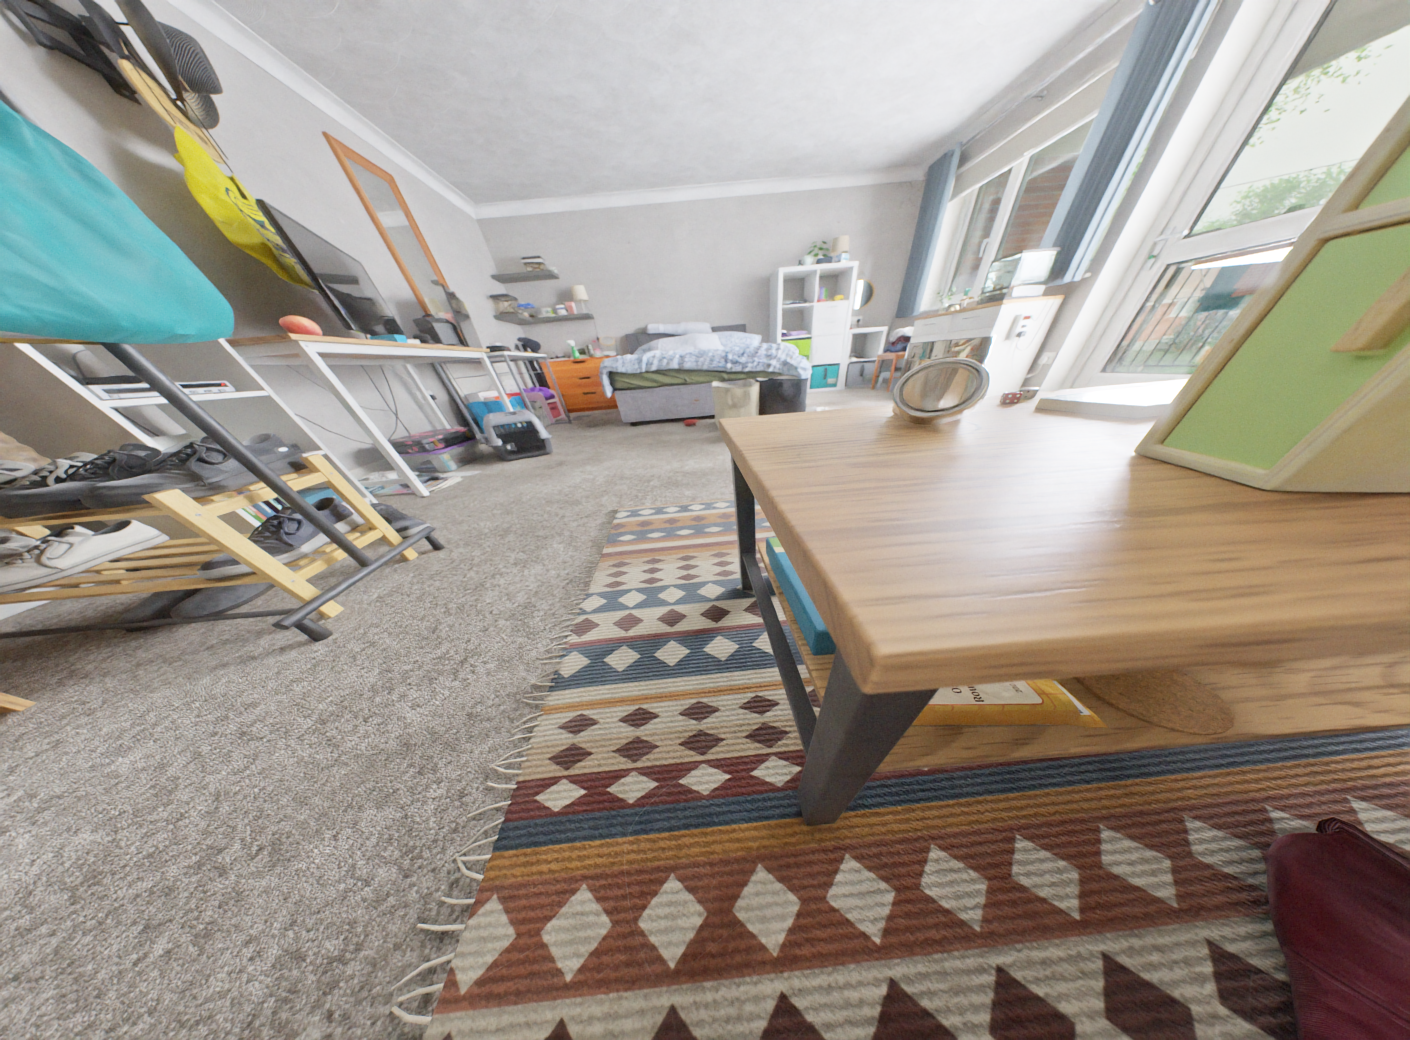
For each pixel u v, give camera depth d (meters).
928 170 2.864
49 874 0.342
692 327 3.651
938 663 0.089
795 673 0.358
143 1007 0.261
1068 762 0.357
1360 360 0.130
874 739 0.163
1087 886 0.277
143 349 0.948
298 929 0.293
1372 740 0.354
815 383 3.897
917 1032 0.224
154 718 0.504
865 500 0.178
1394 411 0.124
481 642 0.596
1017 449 0.237
